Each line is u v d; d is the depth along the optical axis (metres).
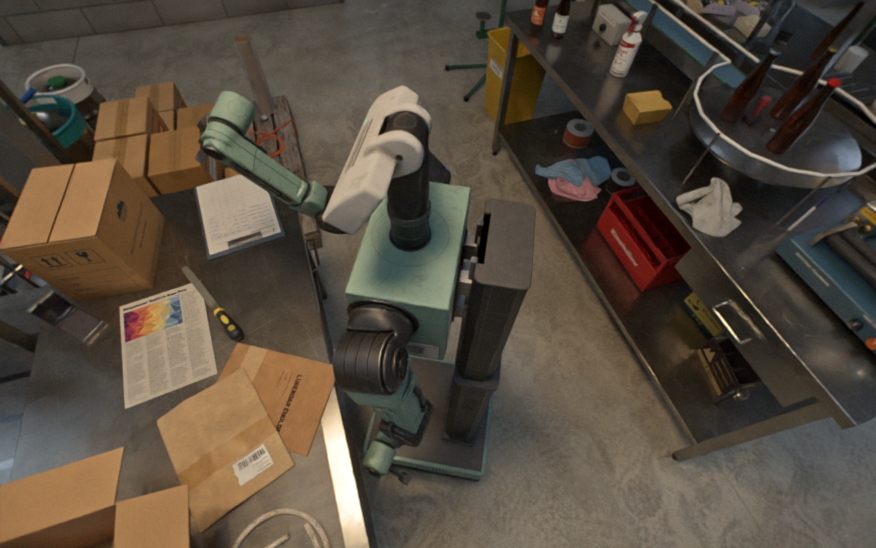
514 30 1.933
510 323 0.714
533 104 2.735
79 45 3.225
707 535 1.541
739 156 1.261
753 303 1.121
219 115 0.748
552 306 2.066
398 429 0.764
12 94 1.486
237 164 0.784
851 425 0.957
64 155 1.695
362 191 0.461
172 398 0.990
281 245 1.247
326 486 0.894
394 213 0.600
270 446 0.929
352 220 0.493
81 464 0.705
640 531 1.542
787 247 1.169
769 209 1.315
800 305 1.121
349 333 0.621
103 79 2.994
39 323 1.278
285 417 0.968
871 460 1.701
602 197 2.211
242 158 0.782
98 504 0.662
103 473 0.694
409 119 0.496
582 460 1.675
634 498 1.603
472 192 2.476
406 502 1.577
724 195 1.267
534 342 1.957
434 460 1.439
